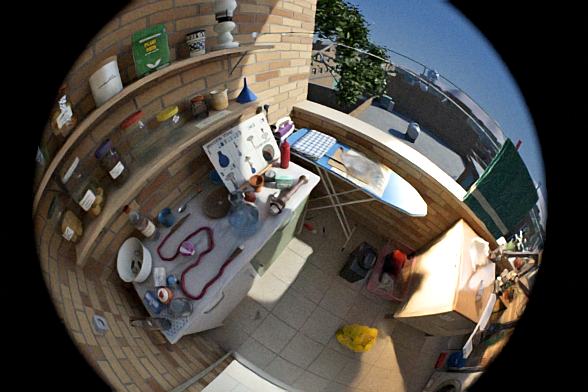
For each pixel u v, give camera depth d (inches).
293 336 43.53
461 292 19.55
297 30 26.92
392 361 33.47
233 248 27.61
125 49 5.45
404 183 39.11
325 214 72.00
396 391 22.18
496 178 10.54
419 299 34.30
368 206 60.01
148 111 16.27
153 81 13.69
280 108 45.08
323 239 65.23
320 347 40.91
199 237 28.18
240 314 46.89
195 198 33.20
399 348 36.61
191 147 28.36
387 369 31.56
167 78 15.47
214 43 16.96
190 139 20.23
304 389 30.00
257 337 42.49
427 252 46.10
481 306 14.72
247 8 14.17
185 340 27.57
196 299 21.19
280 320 46.78
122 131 13.83
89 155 9.62
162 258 24.15
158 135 20.48
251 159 35.07
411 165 37.55
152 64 9.67
